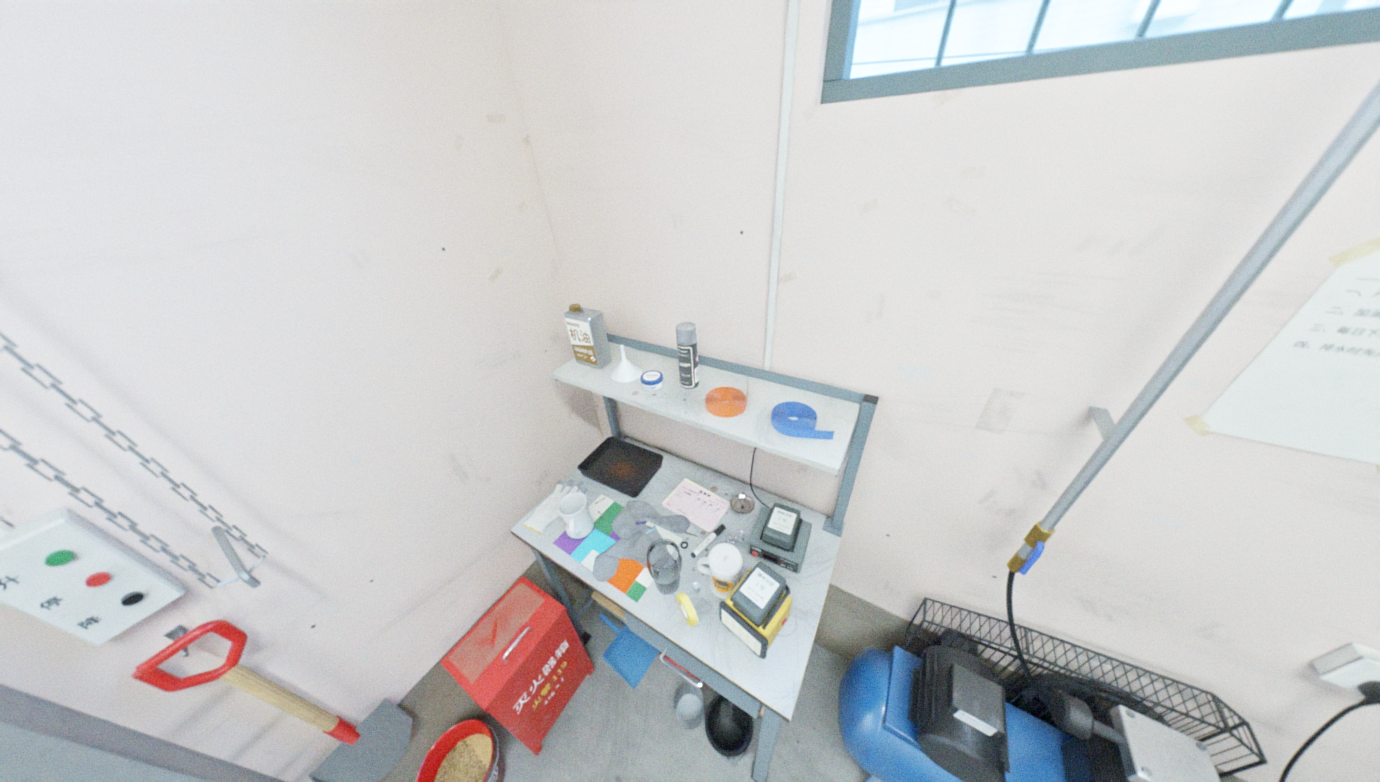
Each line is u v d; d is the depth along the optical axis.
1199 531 0.691
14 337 0.505
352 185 0.756
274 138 0.655
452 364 1.018
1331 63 0.411
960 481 0.888
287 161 0.674
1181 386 0.605
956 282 0.693
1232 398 0.581
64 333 0.534
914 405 0.853
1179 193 0.509
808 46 0.634
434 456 1.039
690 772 1.304
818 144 0.697
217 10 0.575
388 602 1.030
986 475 0.848
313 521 0.839
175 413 0.636
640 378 1.000
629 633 1.685
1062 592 0.895
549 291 1.232
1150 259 0.553
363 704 1.041
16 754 0.538
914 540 1.050
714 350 1.081
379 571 0.989
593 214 1.061
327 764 0.941
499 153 0.987
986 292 0.677
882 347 0.825
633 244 1.040
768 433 0.831
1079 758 0.876
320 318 0.765
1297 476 0.588
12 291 0.496
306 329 0.751
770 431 0.836
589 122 0.921
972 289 0.686
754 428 0.848
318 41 0.670
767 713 0.884
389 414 0.917
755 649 0.831
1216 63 0.447
